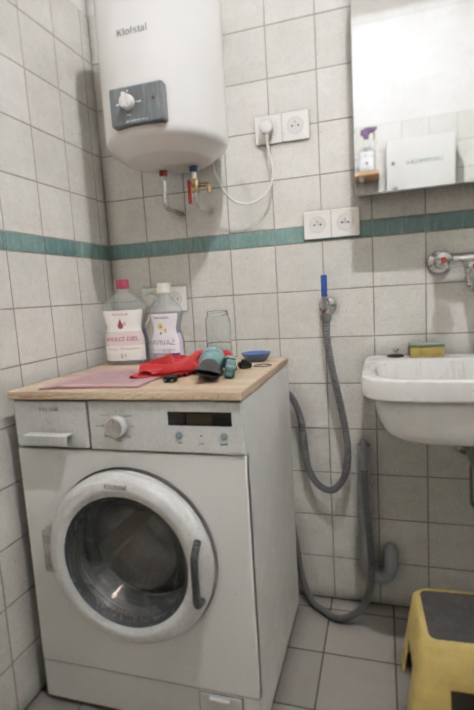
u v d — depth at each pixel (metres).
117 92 1.224
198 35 1.237
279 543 1.341
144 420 1.090
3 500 1.218
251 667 1.106
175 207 1.619
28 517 1.233
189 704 1.173
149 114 1.208
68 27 1.514
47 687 1.345
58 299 1.438
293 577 1.528
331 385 1.553
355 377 1.527
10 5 1.277
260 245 1.555
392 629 1.487
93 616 1.160
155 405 1.077
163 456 1.094
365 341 1.503
